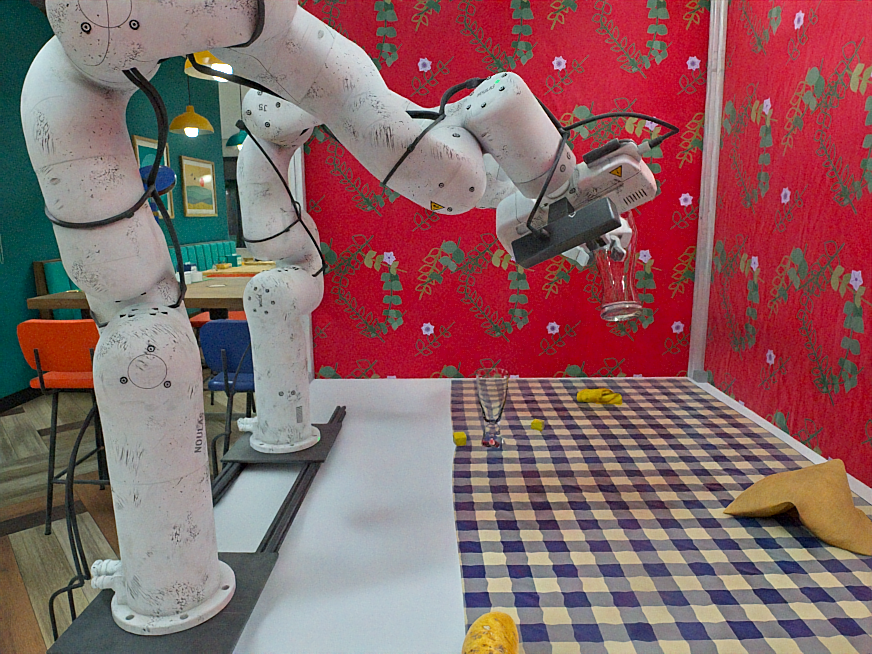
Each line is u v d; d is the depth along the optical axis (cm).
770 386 120.9
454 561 74.0
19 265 403.6
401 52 142.5
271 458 99.8
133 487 55.5
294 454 101.5
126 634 57.0
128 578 58.2
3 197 388.1
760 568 70.9
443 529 81.7
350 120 58.7
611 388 146.7
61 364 221.2
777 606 63.8
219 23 46.6
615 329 154.5
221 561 68.0
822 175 102.9
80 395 425.5
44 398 418.6
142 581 57.4
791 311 113.2
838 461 83.0
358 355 157.1
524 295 153.2
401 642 59.7
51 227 436.3
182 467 57.0
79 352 219.4
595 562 73.1
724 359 141.4
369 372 157.9
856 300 94.6
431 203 62.8
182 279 65.9
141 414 53.9
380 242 151.4
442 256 151.7
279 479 97.8
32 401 411.6
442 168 59.7
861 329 93.4
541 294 153.1
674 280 151.8
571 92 143.5
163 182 361.1
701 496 89.7
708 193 144.6
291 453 101.9
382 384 152.8
